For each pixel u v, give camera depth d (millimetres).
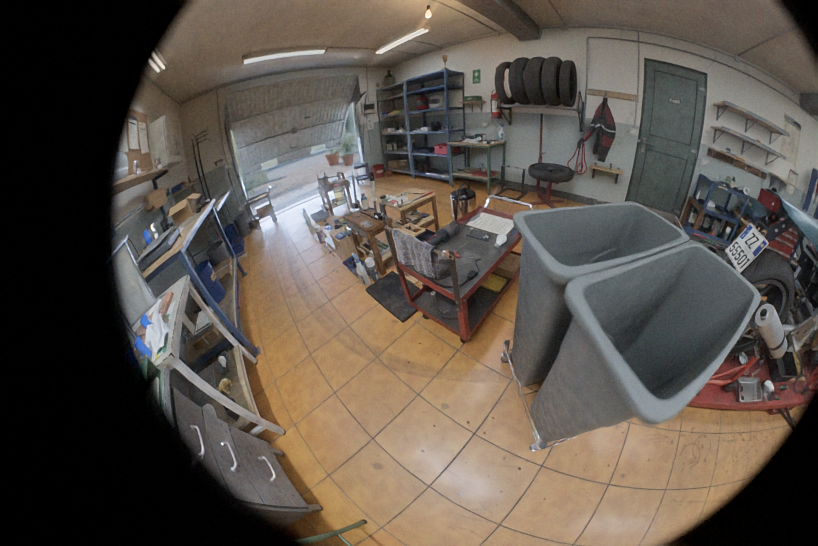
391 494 321
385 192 3312
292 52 1433
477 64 2728
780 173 858
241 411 237
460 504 325
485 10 1411
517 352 754
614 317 451
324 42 1655
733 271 292
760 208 1048
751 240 399
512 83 2072
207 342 417
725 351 150
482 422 691
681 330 436
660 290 464
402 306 1275
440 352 1027
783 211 268
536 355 578
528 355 627
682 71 1353
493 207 2706
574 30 1824
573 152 2618
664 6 777
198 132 1000
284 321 1025
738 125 1147
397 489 351
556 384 406
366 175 4018
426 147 3910
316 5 846
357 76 2967
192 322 445
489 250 1121
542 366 626
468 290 822
